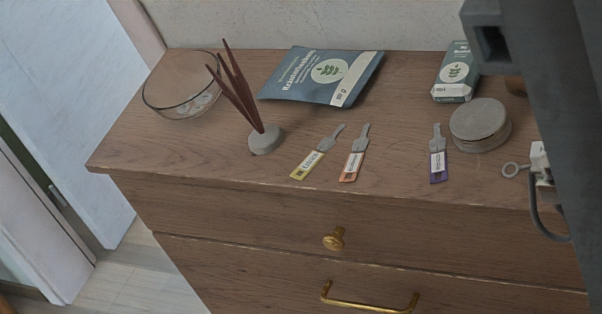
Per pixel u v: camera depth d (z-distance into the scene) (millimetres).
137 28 1650
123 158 1478
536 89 722
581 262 857
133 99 1577
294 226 1388
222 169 1374
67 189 2736
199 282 1661
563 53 684
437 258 1296
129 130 1522
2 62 2516
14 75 2553
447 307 1380
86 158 2794
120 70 2896
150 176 1439
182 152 1434
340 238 1319
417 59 1384
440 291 1355
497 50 734
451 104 1294
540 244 1177
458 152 1229
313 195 1292
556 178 787
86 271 2866
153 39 1655
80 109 2765
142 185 1488
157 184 1466
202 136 1443
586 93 703
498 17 688
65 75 2710
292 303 1572
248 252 1505
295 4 1461
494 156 1201
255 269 1537
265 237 1447
